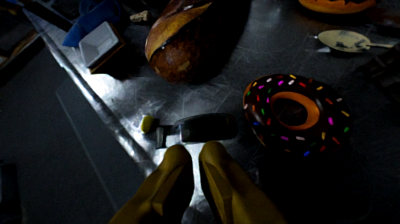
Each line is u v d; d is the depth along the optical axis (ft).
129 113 0.801
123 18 1.356
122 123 0.784
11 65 8.850
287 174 0.476
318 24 0.698
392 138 0.440
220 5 0.650
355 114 0.494
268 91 0.514
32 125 5.403
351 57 0.583
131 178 3.323
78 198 3.497
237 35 0.824
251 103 0.502
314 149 0.399
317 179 0.448
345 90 0.536
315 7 0.686
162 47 0.606
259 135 0.465
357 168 0.433
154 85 0.841
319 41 0.656
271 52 0.706
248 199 0.187
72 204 3.473
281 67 0.654
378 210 0.385
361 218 0.387
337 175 0.439
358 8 0.603
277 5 0.837
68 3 2.575
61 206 3.536
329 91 0.457
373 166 0.425
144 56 0.995
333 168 0.449
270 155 0.514
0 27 8.017
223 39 0.693
